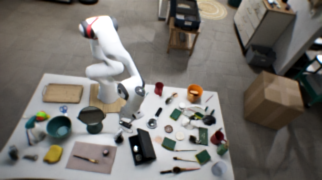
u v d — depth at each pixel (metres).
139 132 1.329
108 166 1.283
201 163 1.404
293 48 2.937
